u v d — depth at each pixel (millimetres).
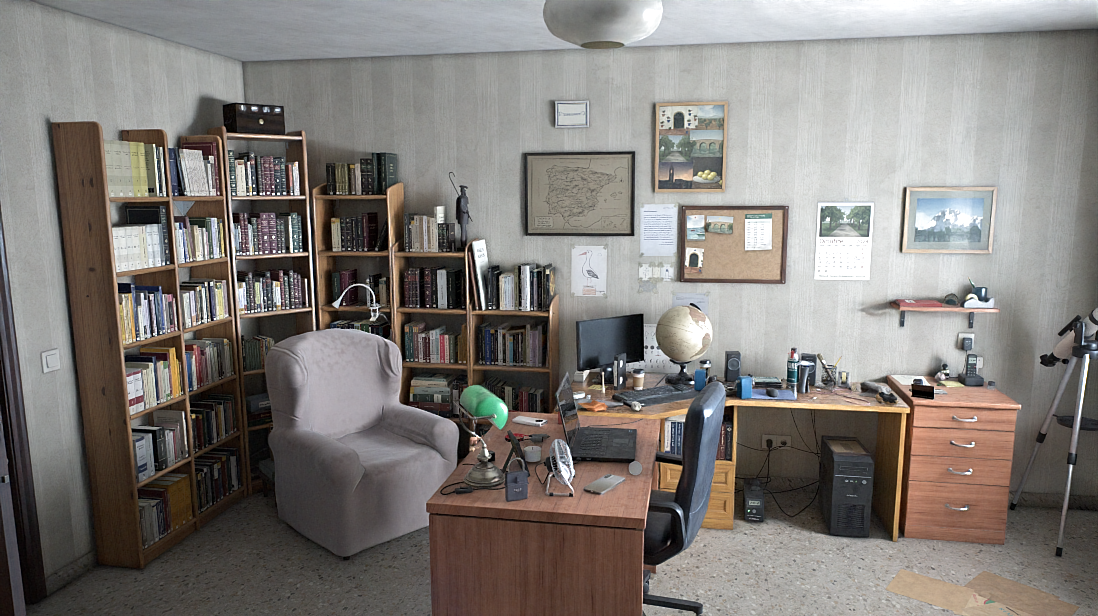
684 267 4485
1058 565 3664
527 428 3372
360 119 4718
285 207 4901
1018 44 4002
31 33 3283
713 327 4525
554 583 2534
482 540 2557
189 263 3953
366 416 4275
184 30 3874
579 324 4164
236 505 4409
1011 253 4167
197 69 4376
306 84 4746
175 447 3894
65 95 3467
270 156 4403
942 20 3718
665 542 2844
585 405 3794
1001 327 4235
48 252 3398
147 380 3681
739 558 3747
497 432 3317
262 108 4357
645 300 4573
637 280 4563
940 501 3900
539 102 4502
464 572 2588
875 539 3945
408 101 4645
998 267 4190
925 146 4160
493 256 4701
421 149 4677
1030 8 3480
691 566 3669
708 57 4291
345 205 4825
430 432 3998
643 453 3043
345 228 4633
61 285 3472
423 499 3933
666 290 4541
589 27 1732
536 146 4546
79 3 3316
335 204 4836
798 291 4403
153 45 4018
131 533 3638
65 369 3506
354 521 3652
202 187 4054
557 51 4437
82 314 3496
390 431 4217
